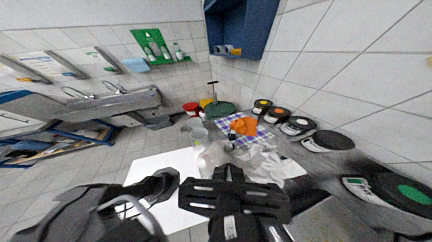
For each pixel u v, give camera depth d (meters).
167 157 0.606
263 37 0.466
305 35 0.352
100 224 0.101
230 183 0.114
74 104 1.172
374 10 0.226
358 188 0.283
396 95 0.247
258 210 0.105
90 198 0.161
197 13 0.924
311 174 0.357
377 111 0.285
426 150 0.244
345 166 0.369
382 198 0.242
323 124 0.426
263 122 0.603
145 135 1.672
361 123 0.323
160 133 1.681
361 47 0.262
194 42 1.107
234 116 0.673
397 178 0.251
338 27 0.281
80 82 1.074
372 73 0.264
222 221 0.068
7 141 1.361
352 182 0.299
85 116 1.085
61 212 0.145
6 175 1.278
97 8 0.733
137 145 1.506
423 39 0.196
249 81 0.757
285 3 0.362
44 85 0.998
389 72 0.243
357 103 0.312
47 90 1.039
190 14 0.915
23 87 0.960
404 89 0.235
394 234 0.232
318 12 0.302
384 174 0.258
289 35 0.395
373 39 0.242
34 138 1.456
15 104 0.863
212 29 0.730
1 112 0.801
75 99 1.189
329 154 0.410
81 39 0.830
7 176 1.265
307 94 0.430
